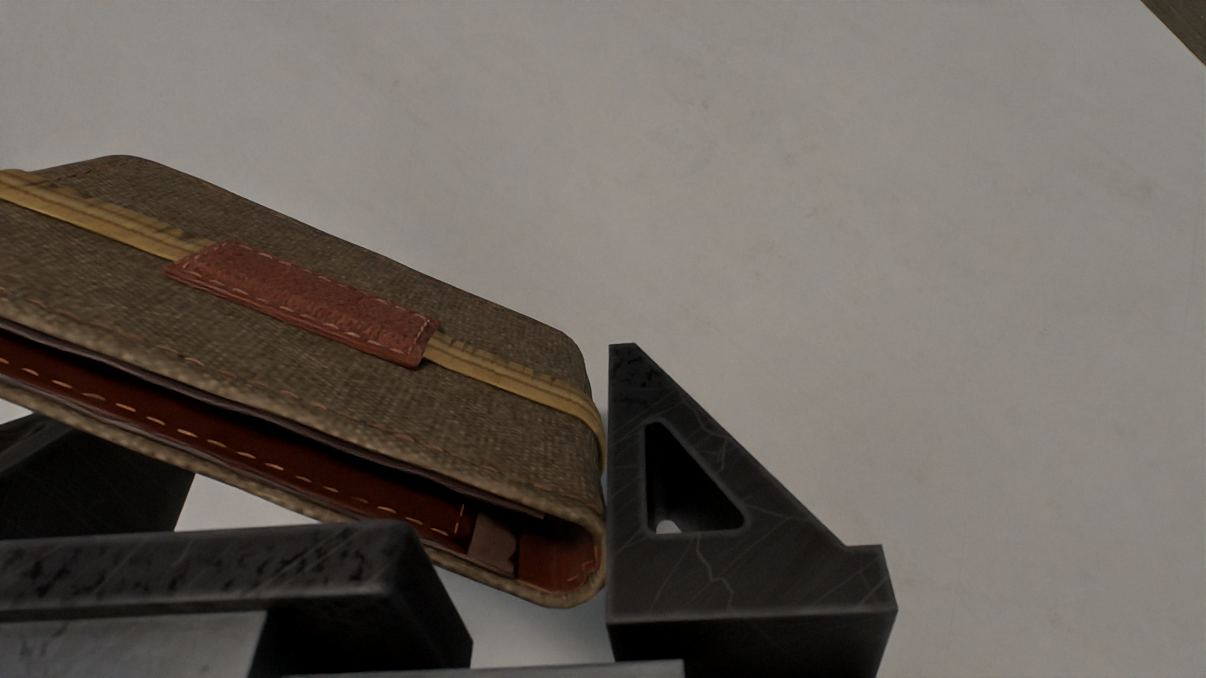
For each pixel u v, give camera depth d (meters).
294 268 0.149
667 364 0.251
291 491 0.108
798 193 0.255
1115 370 0.228
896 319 0.241
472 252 0.270
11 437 0.110
